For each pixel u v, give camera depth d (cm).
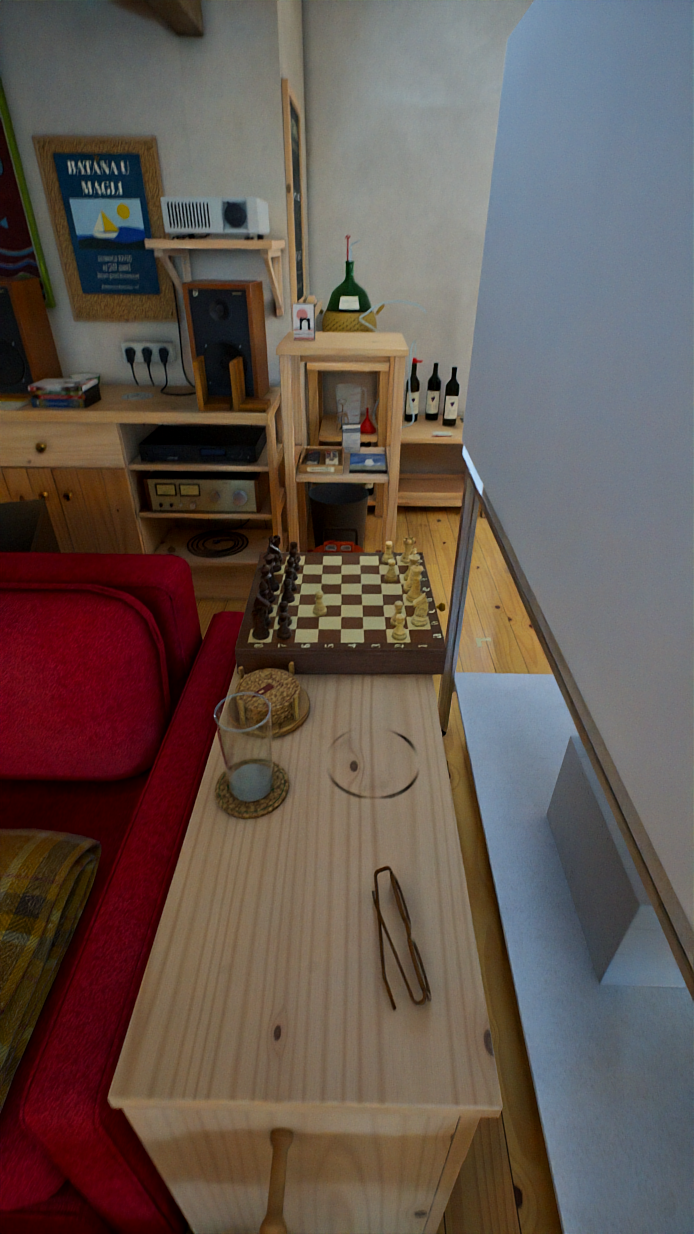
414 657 92.0
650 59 46.5
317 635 94.1
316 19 244.7
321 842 67.6
